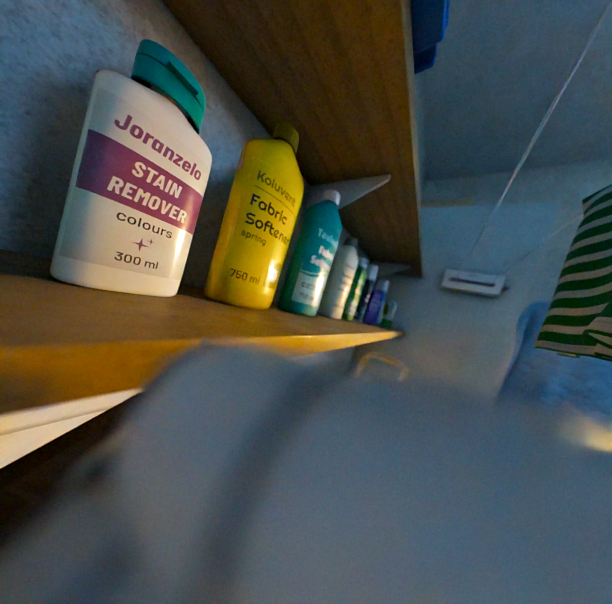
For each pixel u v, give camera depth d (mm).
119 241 122
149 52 118
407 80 197
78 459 121
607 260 215
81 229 111
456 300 843
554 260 1006
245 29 194
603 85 716
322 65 205
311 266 305
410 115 229
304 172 393
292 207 236
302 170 388
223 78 252
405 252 666
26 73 149
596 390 811
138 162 120
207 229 286
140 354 72
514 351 965
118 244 122
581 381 836
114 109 109
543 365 896
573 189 1001
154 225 134
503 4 610
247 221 201
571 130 876
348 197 371
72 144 174
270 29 189
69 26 158
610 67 670
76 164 109
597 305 209
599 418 804
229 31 200
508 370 970
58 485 106
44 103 158
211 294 202
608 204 234
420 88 832
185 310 134
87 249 114
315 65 207
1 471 105
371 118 246
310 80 223
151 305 122
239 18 187
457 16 658
